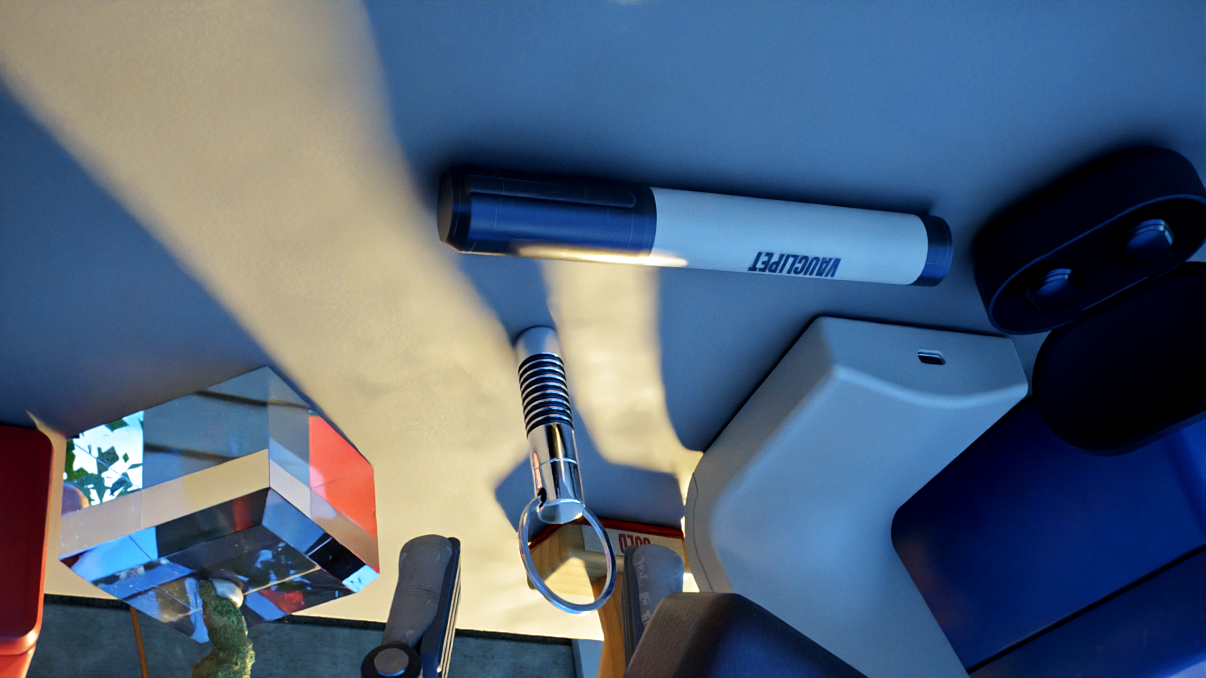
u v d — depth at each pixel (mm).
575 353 341
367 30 235
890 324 355
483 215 261
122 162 252
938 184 308
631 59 254
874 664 372
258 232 276
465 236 262
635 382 359
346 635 2060
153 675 1847
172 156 253
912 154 296
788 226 290
